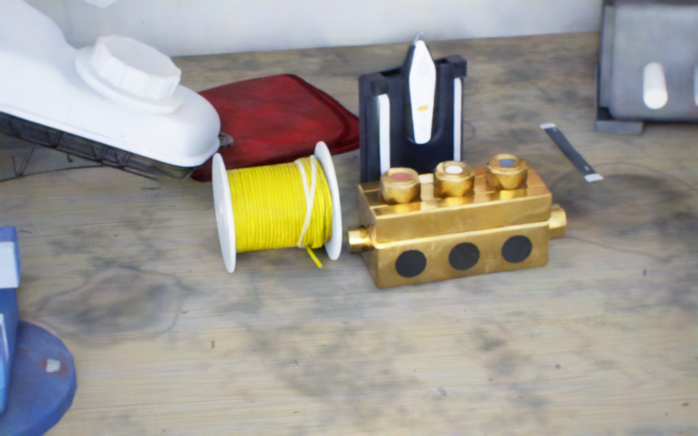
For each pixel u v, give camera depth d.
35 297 1.313
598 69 1.595
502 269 1.314
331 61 1.663
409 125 1.347
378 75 1.329
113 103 1.357
